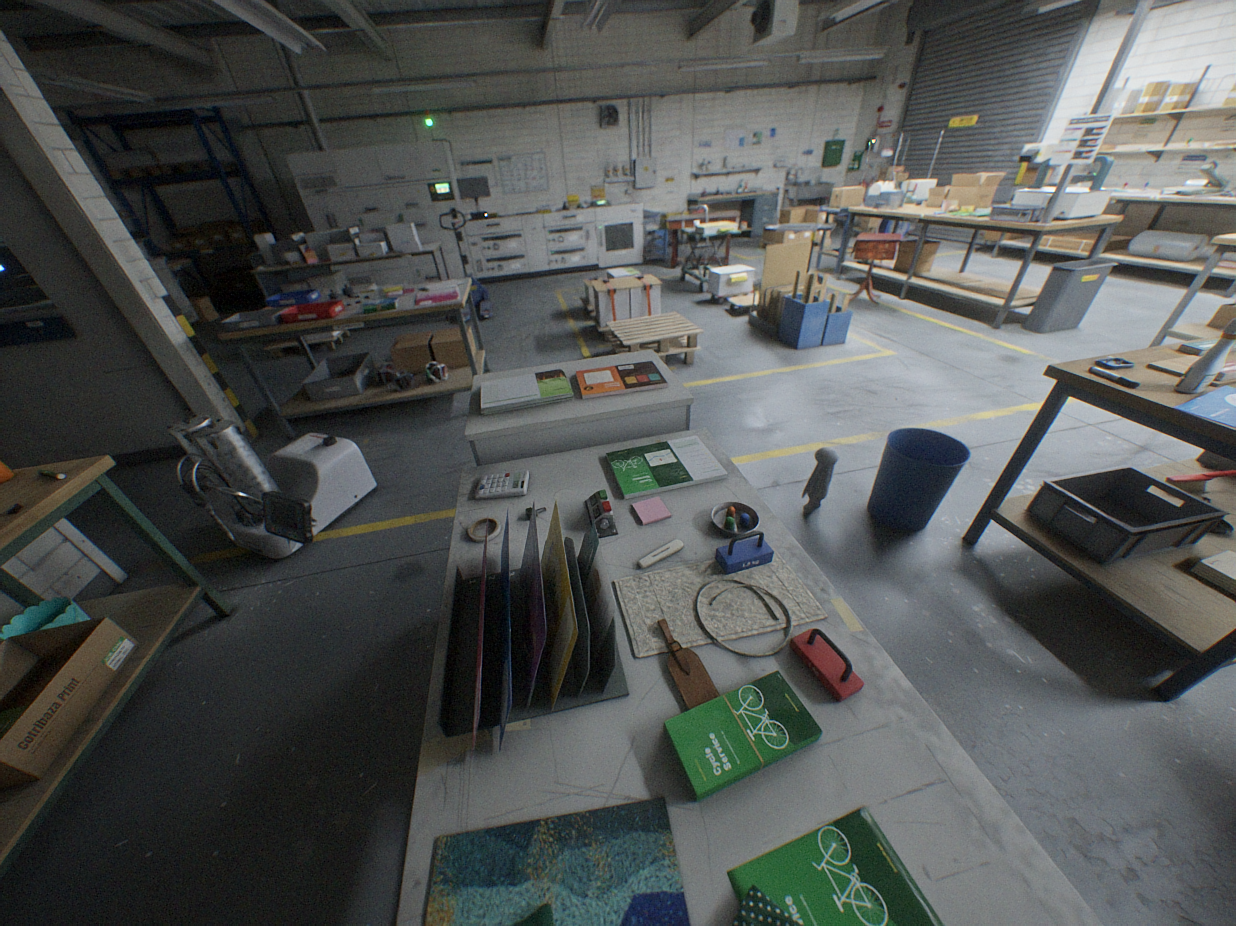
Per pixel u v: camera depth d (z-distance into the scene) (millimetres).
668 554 928
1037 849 503
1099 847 1046
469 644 787
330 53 6871
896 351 3653
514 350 4454
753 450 2599
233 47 6625
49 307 2518
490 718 675
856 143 8990
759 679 669
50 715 1224
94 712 1325
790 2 5104
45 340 2544
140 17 5560
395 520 2321
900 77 7756
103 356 2682
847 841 524
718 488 1110
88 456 3011
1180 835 1049
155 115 6255
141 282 2498
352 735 1416
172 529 2414
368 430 3227
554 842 544
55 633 1420
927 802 549
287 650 1704
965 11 6230
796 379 3358
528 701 668
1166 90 4679
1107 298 4348
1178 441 2338
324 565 2082
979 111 6534
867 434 2641
